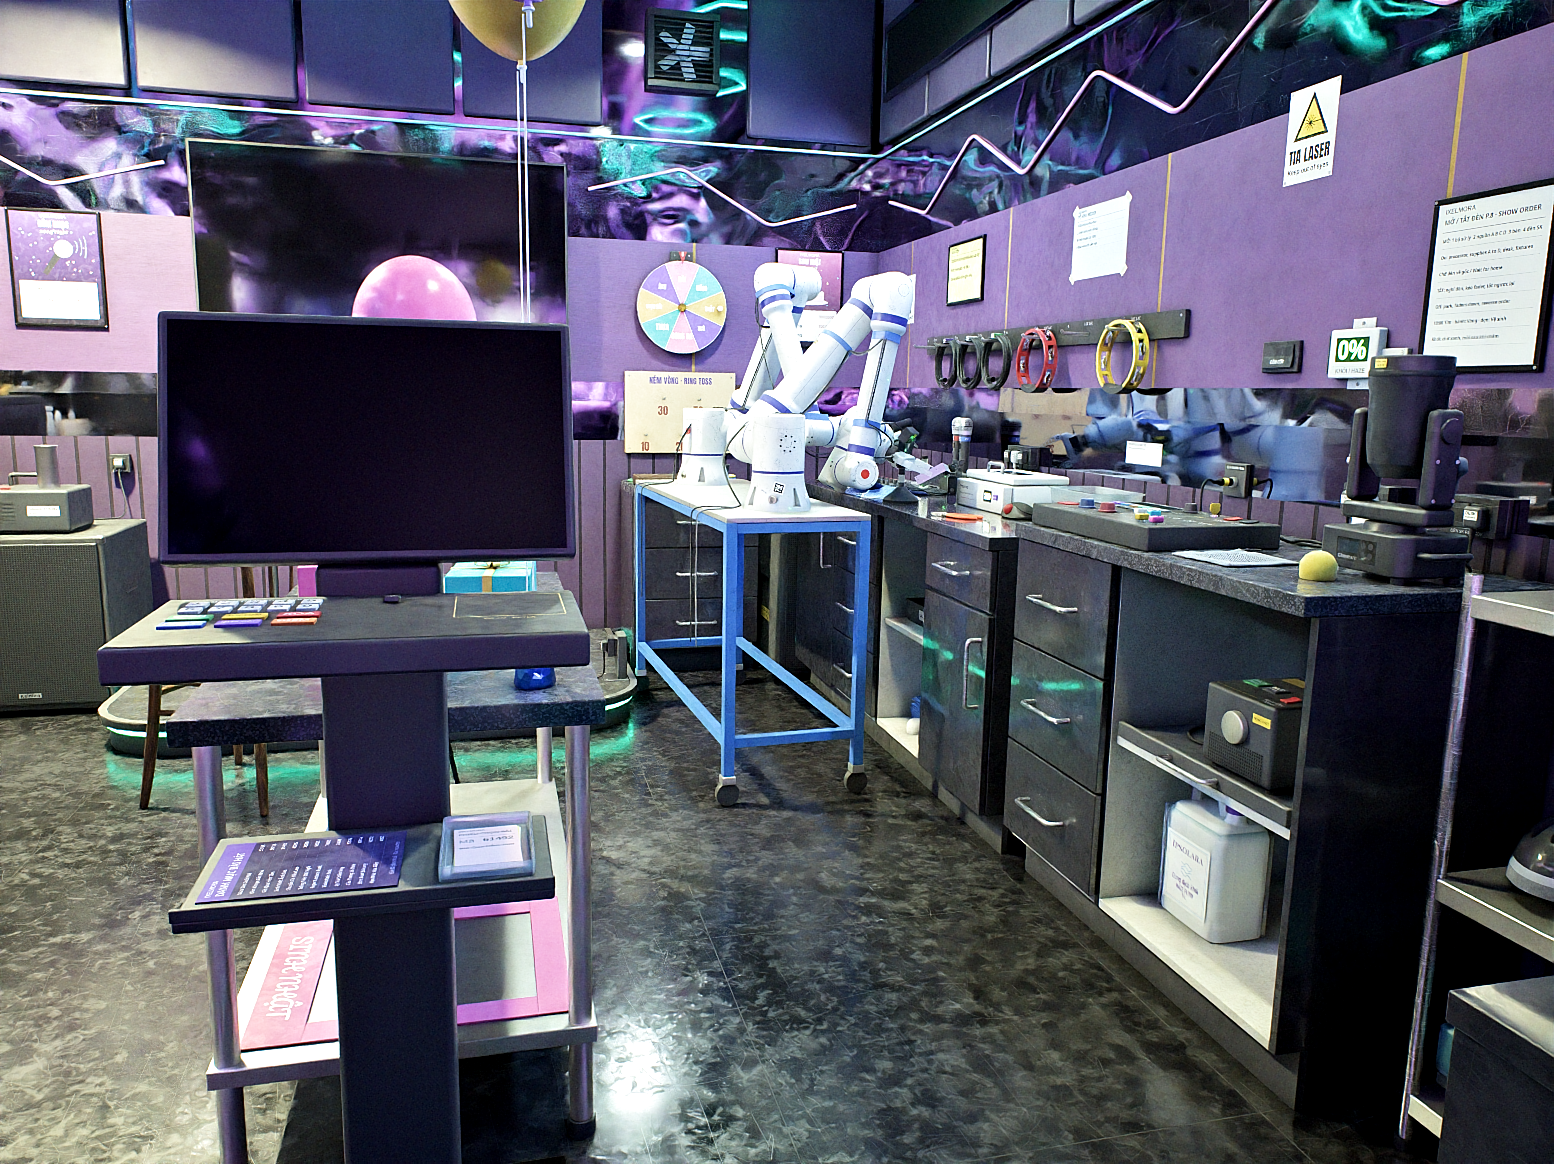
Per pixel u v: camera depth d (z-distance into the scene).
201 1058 1.985
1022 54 3.625
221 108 4.327
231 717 1.534
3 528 3.901
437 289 2.169
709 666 4.828
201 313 1.337
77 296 4.310
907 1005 2.199
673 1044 2.053
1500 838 1.909
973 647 2.899
